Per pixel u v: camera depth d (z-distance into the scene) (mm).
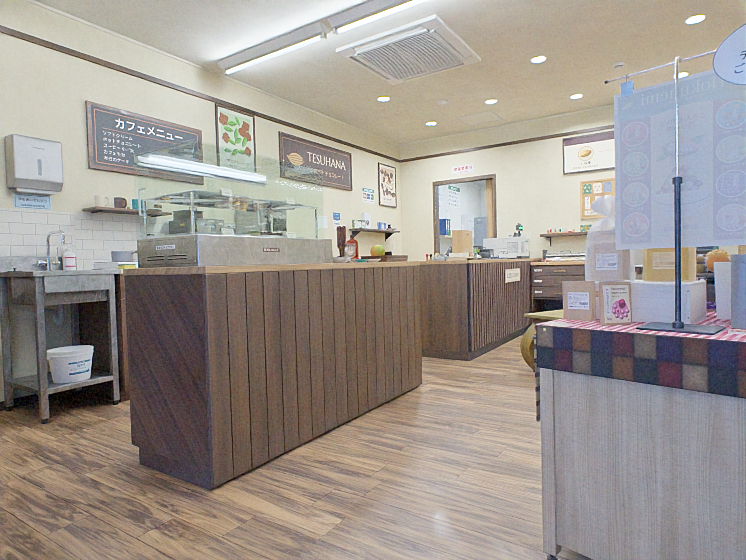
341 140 6099
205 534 1575
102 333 3267
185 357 1931
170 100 4079
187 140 4189
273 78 4652
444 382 3460
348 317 2623
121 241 3704
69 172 3405
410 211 7323
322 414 2430
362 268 2740
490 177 6593
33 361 3211
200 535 1570
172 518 1682
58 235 3332
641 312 1369
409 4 3229
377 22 3624
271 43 3884
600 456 1272
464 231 4657
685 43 4136
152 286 2039
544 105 5696
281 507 1737
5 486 1973
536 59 4362
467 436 2387
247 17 3502
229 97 4611
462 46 4003
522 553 1428
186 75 4212
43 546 1534
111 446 2384
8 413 2995
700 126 1183
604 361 1239
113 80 3672
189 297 1900
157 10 3377
